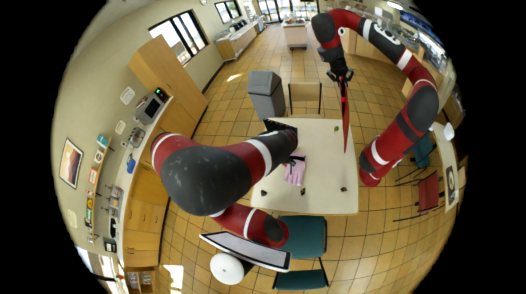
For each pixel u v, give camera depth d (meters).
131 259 0.699
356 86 1.997
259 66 3.120
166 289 0.910
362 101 1.801
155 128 1.501
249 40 4.163
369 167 0.412
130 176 1.164
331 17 0.227
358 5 2.666
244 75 3.057
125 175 1.231
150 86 1.559
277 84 1.542
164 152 0.173
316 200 0.728
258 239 0.385
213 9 2.487
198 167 0.142
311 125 0.993
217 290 0.971
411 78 0.160
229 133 2.192
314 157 0.865
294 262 1.058
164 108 1.640
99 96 0.717
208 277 1.101
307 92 1.231
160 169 0.166
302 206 0.735
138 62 1.064
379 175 0.542
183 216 1.658
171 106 1.766
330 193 0.721
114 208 0.916
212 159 0.158
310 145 0.916
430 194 0.350
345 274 0.768
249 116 2.260
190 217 1.628
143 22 0.897
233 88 2.864
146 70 1.231
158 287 0.904
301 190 0.761
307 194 0.763
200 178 0.137
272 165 0.269
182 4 1.450
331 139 0.890
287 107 2.141
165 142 0.191
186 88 2.006
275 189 0.835
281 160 0.309
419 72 0.113
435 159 0.733
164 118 1.668
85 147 0.566
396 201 0.946
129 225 0.936
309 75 2.445
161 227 1.506
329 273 0.854
